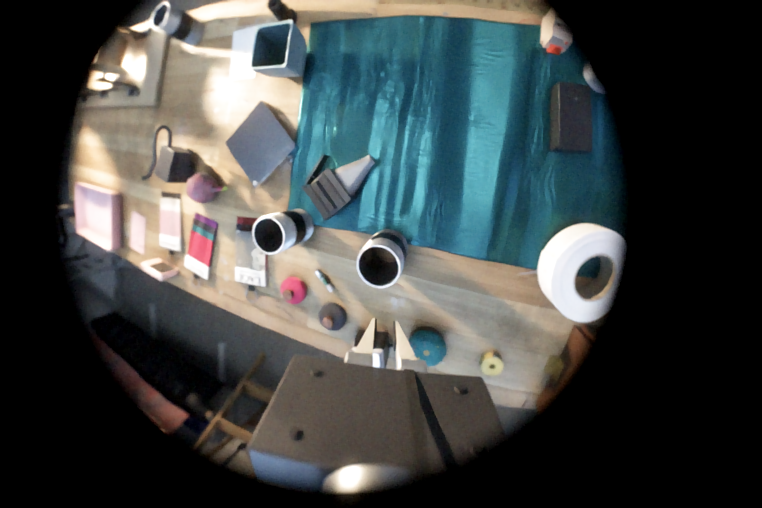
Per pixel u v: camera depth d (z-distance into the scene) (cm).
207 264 63.7
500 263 42.7
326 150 51.3
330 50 49.2
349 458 9.8
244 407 180.9
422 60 43.9
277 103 54.1
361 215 50.1
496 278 43.0
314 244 54.1
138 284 224.1
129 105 70.2
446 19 41.7
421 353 44.2
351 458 9.8
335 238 52.4
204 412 136.5
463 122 42.7
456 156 43.6
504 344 43.2
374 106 47.4
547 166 38.9
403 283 48.6
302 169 53.4
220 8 57.5
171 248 67.8
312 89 51.1
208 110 60.7
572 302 34.4
